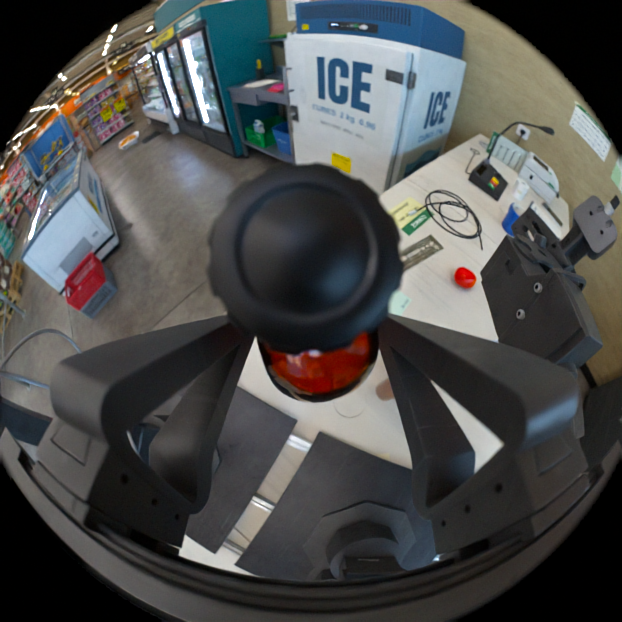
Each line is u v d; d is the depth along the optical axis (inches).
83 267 59.35
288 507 14.13
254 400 17.74
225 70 55.01
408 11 13.11
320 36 26.43
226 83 60.24
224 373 2.98
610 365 31.87
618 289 24.13
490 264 6.47
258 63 56.53
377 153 41.80
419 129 37.08
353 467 15.36
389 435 17.12
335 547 10.81
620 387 22.07
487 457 15.18
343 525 13.04
